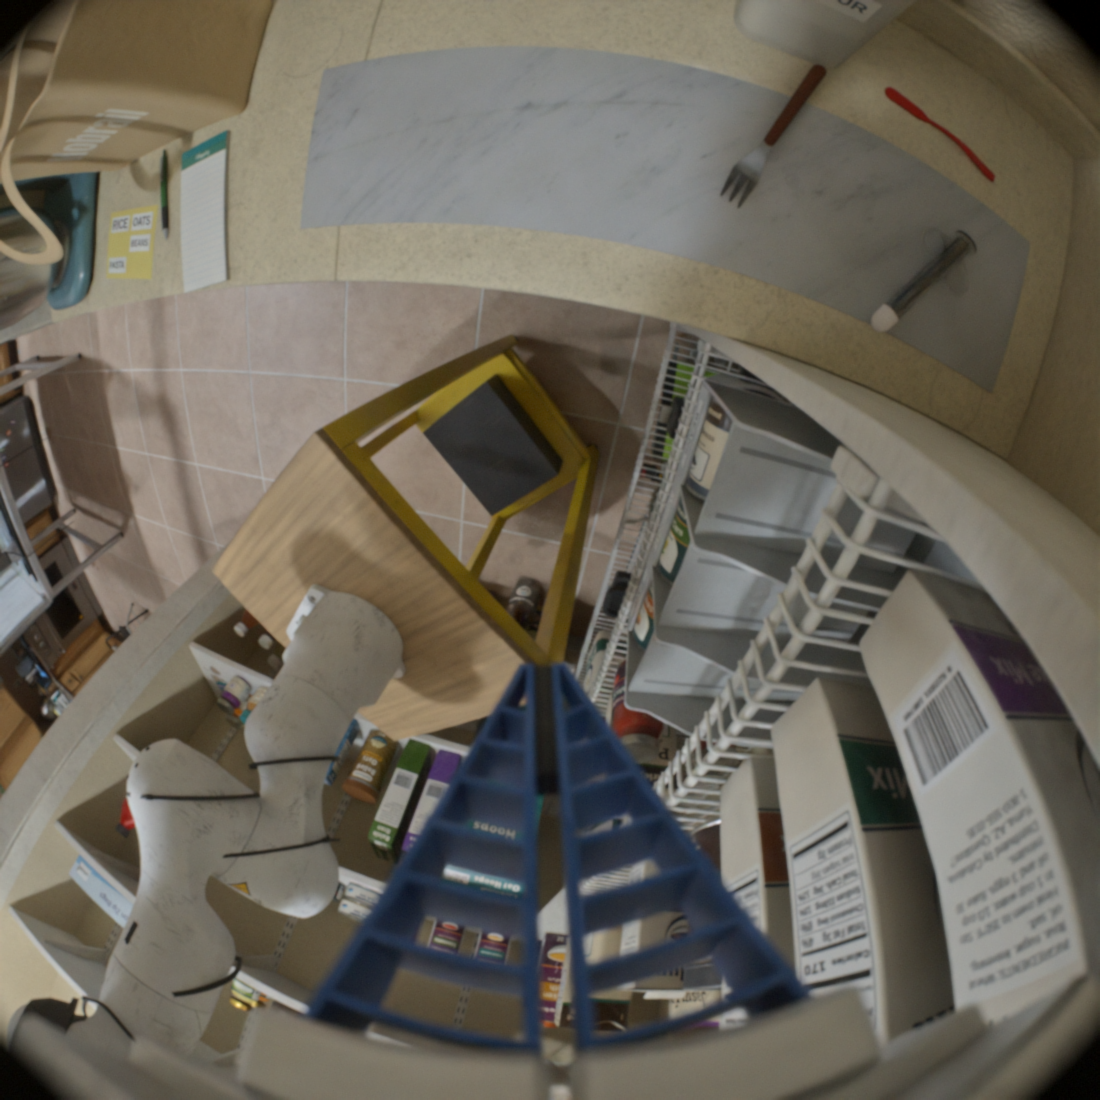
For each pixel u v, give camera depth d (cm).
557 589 75.6
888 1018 5.0
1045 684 8.6
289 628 61.4
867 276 28.5
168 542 204.3
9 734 169.8
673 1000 34.3
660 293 34.3
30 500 181.4
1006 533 6.9
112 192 28.8
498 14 19.9
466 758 6.8
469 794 6.4
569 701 9.3
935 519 9.7
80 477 194.1
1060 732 6.7
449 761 100.1
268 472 163.8
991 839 6.1
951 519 9.0
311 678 45.3
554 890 98.1
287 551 53.5
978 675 9.0
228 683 103.4
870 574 41.6
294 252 35.6
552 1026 48.9
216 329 130.5
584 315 115.9
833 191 25.1
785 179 25.7
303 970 64.4
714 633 48.9
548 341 121.8
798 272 30.2
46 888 36.0
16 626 125.8
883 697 13.5
